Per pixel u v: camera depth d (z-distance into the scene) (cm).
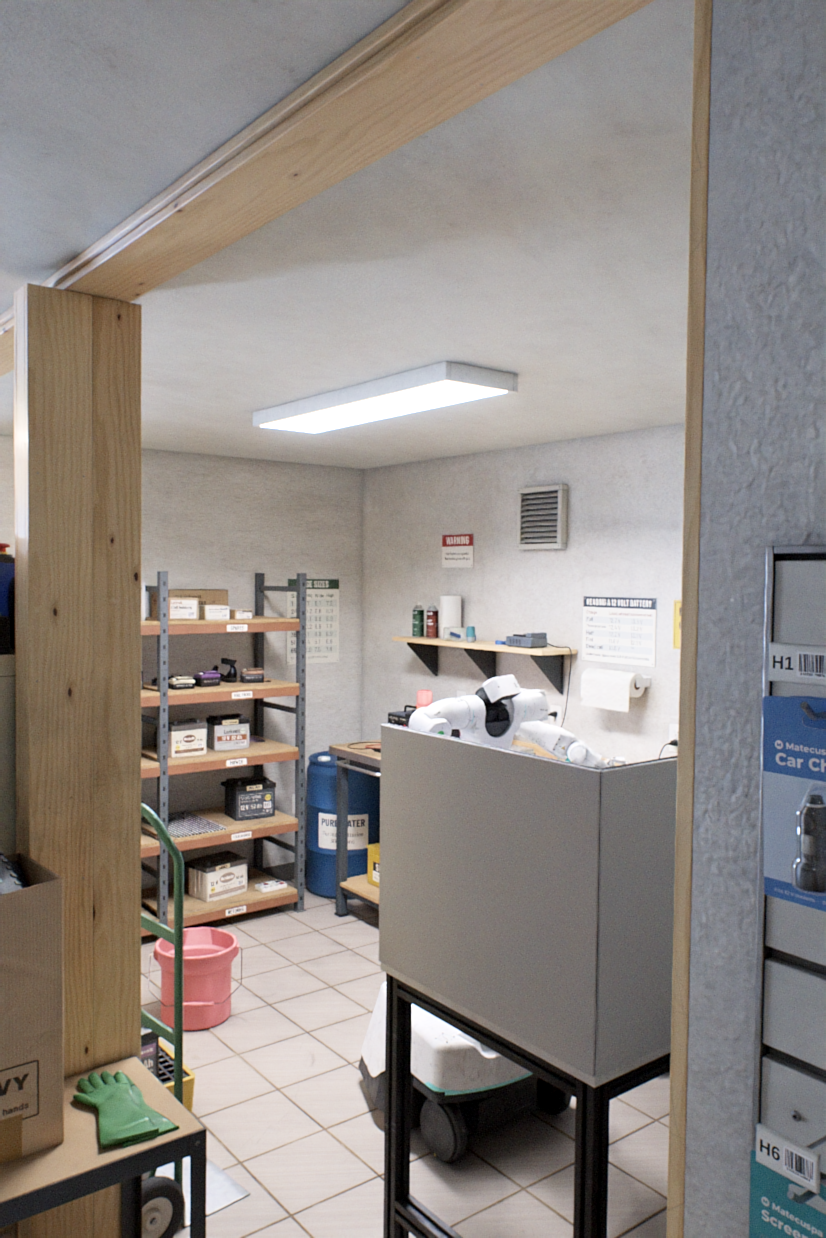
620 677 417.9
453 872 220.5
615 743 436.2
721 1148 79.7
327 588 577.3
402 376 309.5
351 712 591.8
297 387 336.9
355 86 122.1
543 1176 289.8
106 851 221.7
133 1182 227.5
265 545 551.3
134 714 224.5
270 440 469.7
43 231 186.0
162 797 466.2
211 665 533.8
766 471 75.5
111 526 219.5
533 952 200.6
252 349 281.1
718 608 79.2
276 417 373.6
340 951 461.9
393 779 237.9
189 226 171.9
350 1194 280.3
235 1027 383.0
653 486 417.3
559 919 194.7
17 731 216.6
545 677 470.4
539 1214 272.5
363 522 591.2
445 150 148.7
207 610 483.9
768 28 74.8
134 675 224.2
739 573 77.6
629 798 191.0
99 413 216.9
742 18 76.6
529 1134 311.7
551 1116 322.3
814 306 72.2
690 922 81.9
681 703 82.2
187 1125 198.2
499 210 172.7
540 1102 326.7
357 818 533.7
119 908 224.1
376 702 583.2
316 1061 357.0
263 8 112.0
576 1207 194.4
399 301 230.4
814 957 71.0
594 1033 188.1
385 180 160.2
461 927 218.6
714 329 79.1
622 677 417.1
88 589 216.5
